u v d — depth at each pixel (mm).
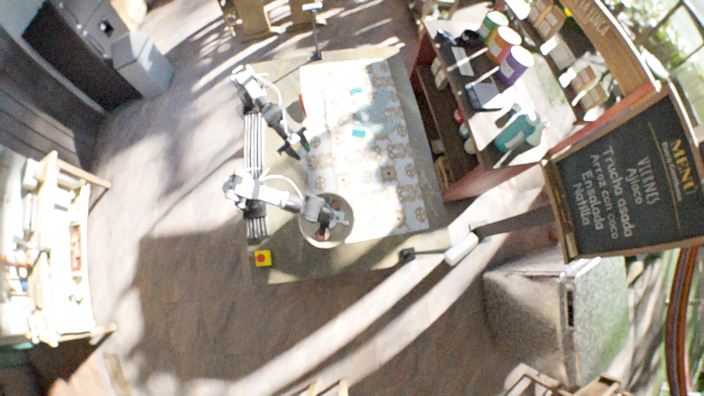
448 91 1647
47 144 1074
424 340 1674
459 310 1746
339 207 1143
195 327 1553
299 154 977
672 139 361
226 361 1509
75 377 1041
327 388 1528
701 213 268
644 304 1793
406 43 2385
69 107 1363
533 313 1147
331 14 2454
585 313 847
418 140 1285
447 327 1708
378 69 1391
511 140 949
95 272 1515
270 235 1113
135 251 1645
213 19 2399
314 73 1357
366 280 1770
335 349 1620
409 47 2371
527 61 1047
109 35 1301
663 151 406
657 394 1317
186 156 1911
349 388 1540
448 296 1772
